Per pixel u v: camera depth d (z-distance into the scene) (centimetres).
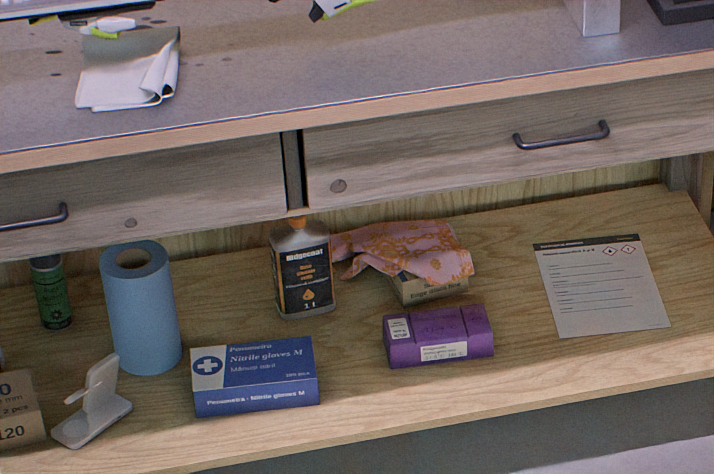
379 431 339.3
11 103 285.5
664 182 394.3
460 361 352.5
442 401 344.4
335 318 361.4
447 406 343.4
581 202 389.2
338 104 286.8
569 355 354.0
